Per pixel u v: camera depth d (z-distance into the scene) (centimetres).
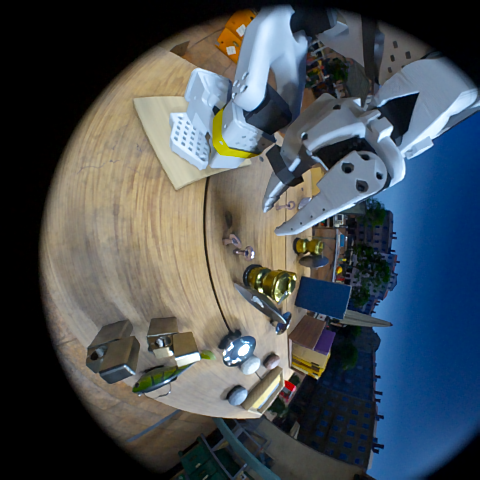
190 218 9.0
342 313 30.8
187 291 9.6
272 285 14.7
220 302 14.5
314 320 50.4
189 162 5.7
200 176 7.8
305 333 41.7
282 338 35.9
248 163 13.2
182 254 8.9
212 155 6.2
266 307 17.8
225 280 15.4
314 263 30.7
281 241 28.1
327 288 36.1
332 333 42.1
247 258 14.3
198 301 11.0
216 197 11.5
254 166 15.3
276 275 15.6
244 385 17.3
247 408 12.6
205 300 12.1
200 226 10.5
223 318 16.3
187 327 8.9
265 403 24.9
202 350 9.8
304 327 45.6
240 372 16.9
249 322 20.7
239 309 18.2
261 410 20.5
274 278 15.2
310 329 44.1
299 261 34.8
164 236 6.5
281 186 6.7
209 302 12.7
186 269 9.5
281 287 15.3
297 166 5.2
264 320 25.4
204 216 11.3
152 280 5.4
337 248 164.4
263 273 17.9
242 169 13.5
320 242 30.4
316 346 35.6
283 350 38.4
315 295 37.5
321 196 5.1
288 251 31.8
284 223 7.9
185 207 8.0
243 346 14.9
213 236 12.6
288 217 29.2
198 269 11.1
